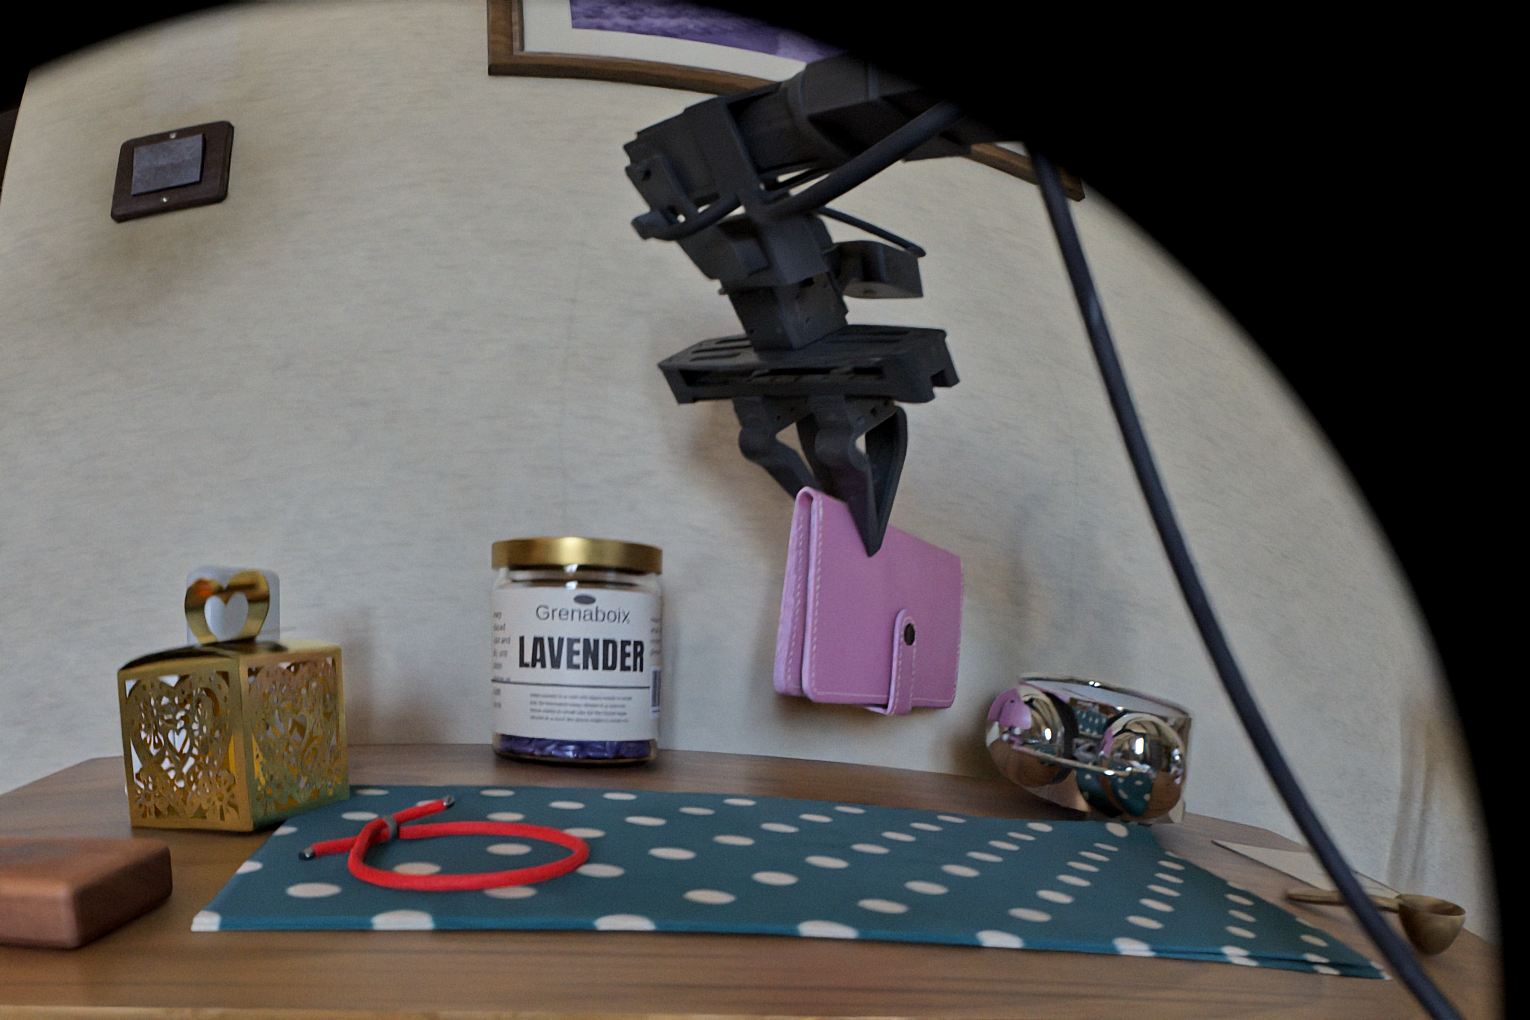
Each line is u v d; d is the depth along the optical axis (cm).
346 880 25.2
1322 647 48.5
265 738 31.0
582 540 41.0
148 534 52.5
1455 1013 11.1
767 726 56.4
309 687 32.6
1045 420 45.6
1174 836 41.7
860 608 39.4
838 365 31.5
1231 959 21.1
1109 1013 17.4
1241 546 46.6
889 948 21.0
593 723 44.6
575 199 42.2
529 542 41.9
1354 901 13.2
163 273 44.7
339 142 40.4
